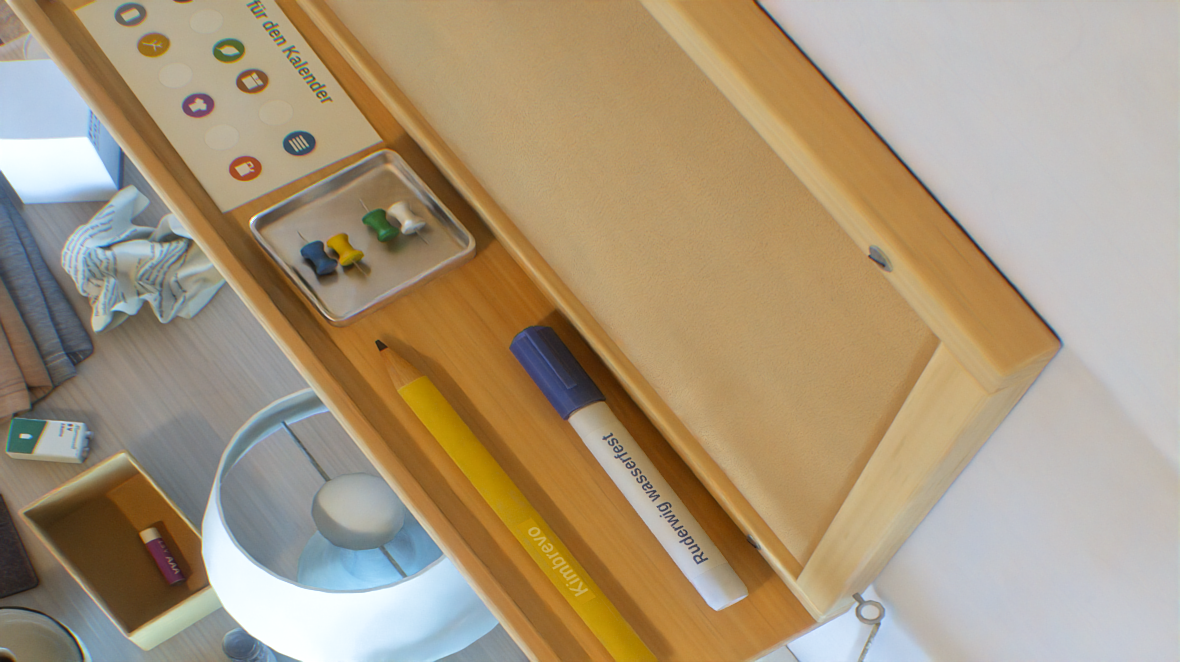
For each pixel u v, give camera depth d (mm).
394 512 1156
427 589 1121
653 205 658
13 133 1346
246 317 1444
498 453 851
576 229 768
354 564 1261
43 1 889
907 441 576
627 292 767
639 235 698
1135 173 397
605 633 831
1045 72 400
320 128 877
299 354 850
